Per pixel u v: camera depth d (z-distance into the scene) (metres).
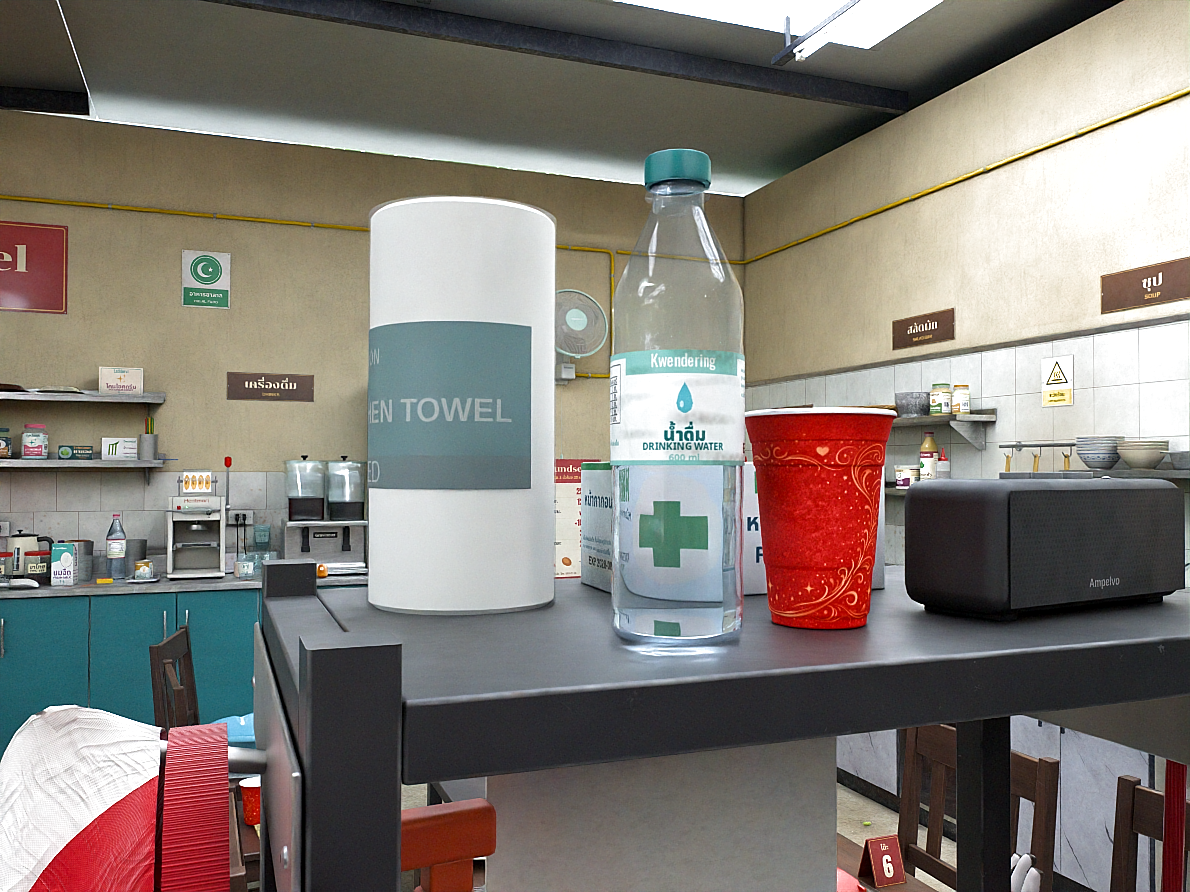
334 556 5.015
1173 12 3.512
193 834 0.411
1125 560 0.558
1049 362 4.008
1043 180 4.060
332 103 5.034
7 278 4.846
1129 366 3.661
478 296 0.537
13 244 4.858
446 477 0.533
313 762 0.324
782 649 0.436
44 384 4.902
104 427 4.997
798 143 5.636
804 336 5.703
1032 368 4.096
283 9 3.791
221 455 5.198
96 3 3.956
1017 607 0.507
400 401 0.541
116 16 4.069
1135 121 3.654
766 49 4.375
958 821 0.839
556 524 5.872
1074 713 0.767
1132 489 0.563
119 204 5.036
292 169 5.349
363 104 5.047
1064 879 3.247
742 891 0.768
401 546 0.540
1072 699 0.448
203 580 4.702
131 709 4.462
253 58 4.483
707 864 0.757
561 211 5.913
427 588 0.534
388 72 4.638
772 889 0.777
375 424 0.557
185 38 4.276
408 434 0.538
